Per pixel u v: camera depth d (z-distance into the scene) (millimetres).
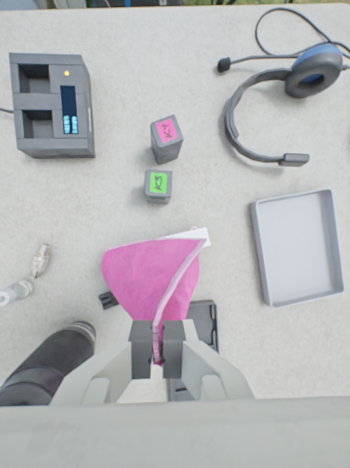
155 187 268
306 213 362
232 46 339
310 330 381
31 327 335
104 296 331
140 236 342
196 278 257
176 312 137
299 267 367
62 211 329
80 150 293
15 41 309
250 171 354
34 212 325
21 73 281
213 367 62
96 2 815
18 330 333
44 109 279
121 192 336
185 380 76
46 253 312
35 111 283
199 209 349
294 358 382
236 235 358
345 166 369
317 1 1091
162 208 343
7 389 189
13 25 307
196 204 348
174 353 77
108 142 329
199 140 342
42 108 279
